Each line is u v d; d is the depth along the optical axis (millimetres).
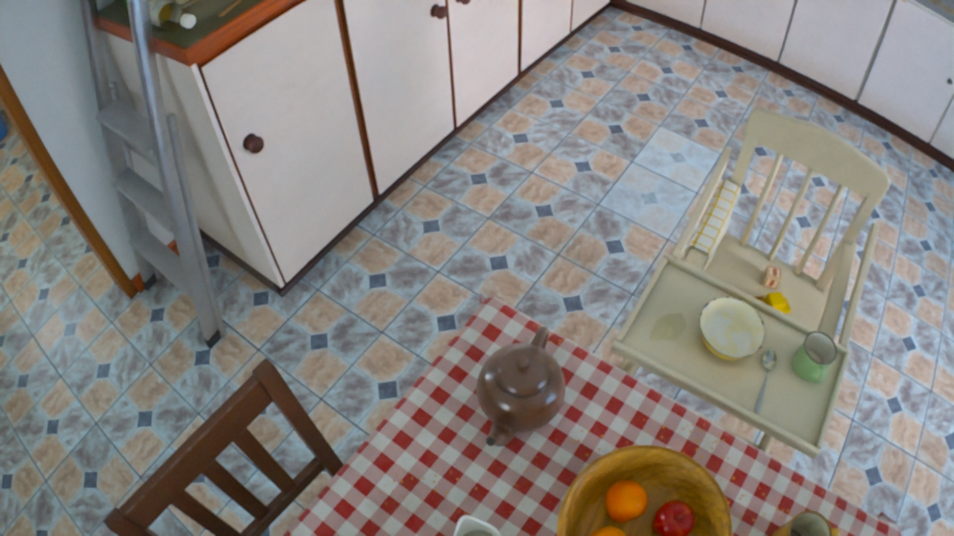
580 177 2381
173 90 1437
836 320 1096
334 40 1633
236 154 1548
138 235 1941
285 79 1559
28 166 2666
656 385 1853
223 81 1382
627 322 1082
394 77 1952
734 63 2881
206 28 1262
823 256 2125
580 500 891
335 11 1572
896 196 2318
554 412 936
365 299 2077
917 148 2515
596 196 2320
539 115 2612
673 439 968
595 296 2054
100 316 2071
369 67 1823
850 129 2586
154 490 803
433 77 2135
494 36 2325
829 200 2299
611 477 916
